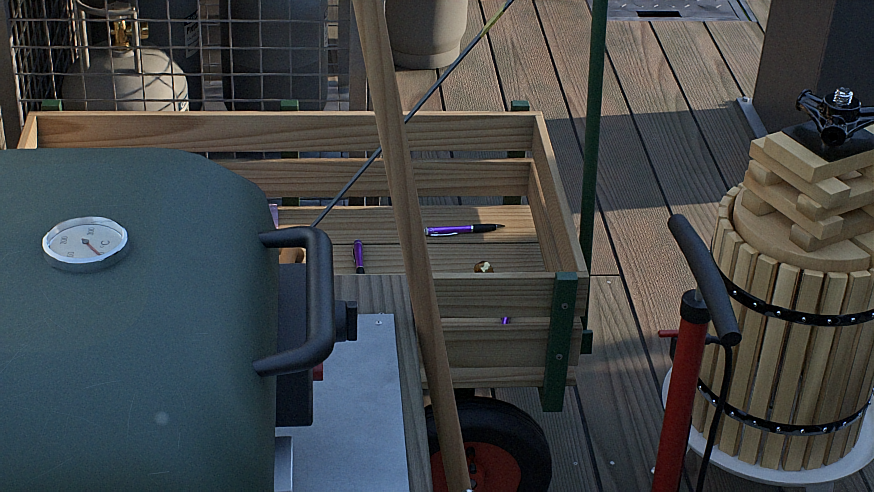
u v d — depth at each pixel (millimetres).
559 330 2007
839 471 2199
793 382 2089
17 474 819
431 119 2358
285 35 2943
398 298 1380
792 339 2049
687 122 3414
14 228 960
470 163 2411
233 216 1014
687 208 3090
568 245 2068
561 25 3837
